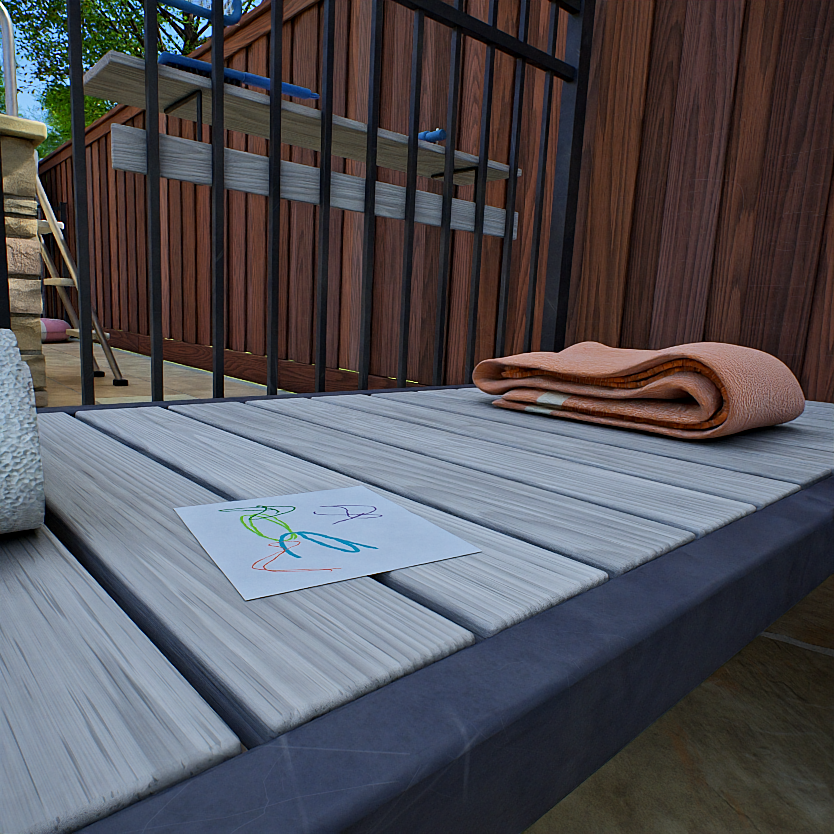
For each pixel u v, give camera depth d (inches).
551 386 29.03
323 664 7.96
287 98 116.33
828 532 15.81
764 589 12.96
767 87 56.14
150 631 9.38
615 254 67.88
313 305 115.86
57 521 13.06
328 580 10.38
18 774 5.88
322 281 50.50
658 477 18.75
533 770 7.75
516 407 30.22
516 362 30.34
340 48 102.76
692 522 14.57
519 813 7.69
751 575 12.24
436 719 6.99
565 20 70.53
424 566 11.22
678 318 63.17
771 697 28.44
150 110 40.27
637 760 23.87
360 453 19.87
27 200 75.04
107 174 203.76
